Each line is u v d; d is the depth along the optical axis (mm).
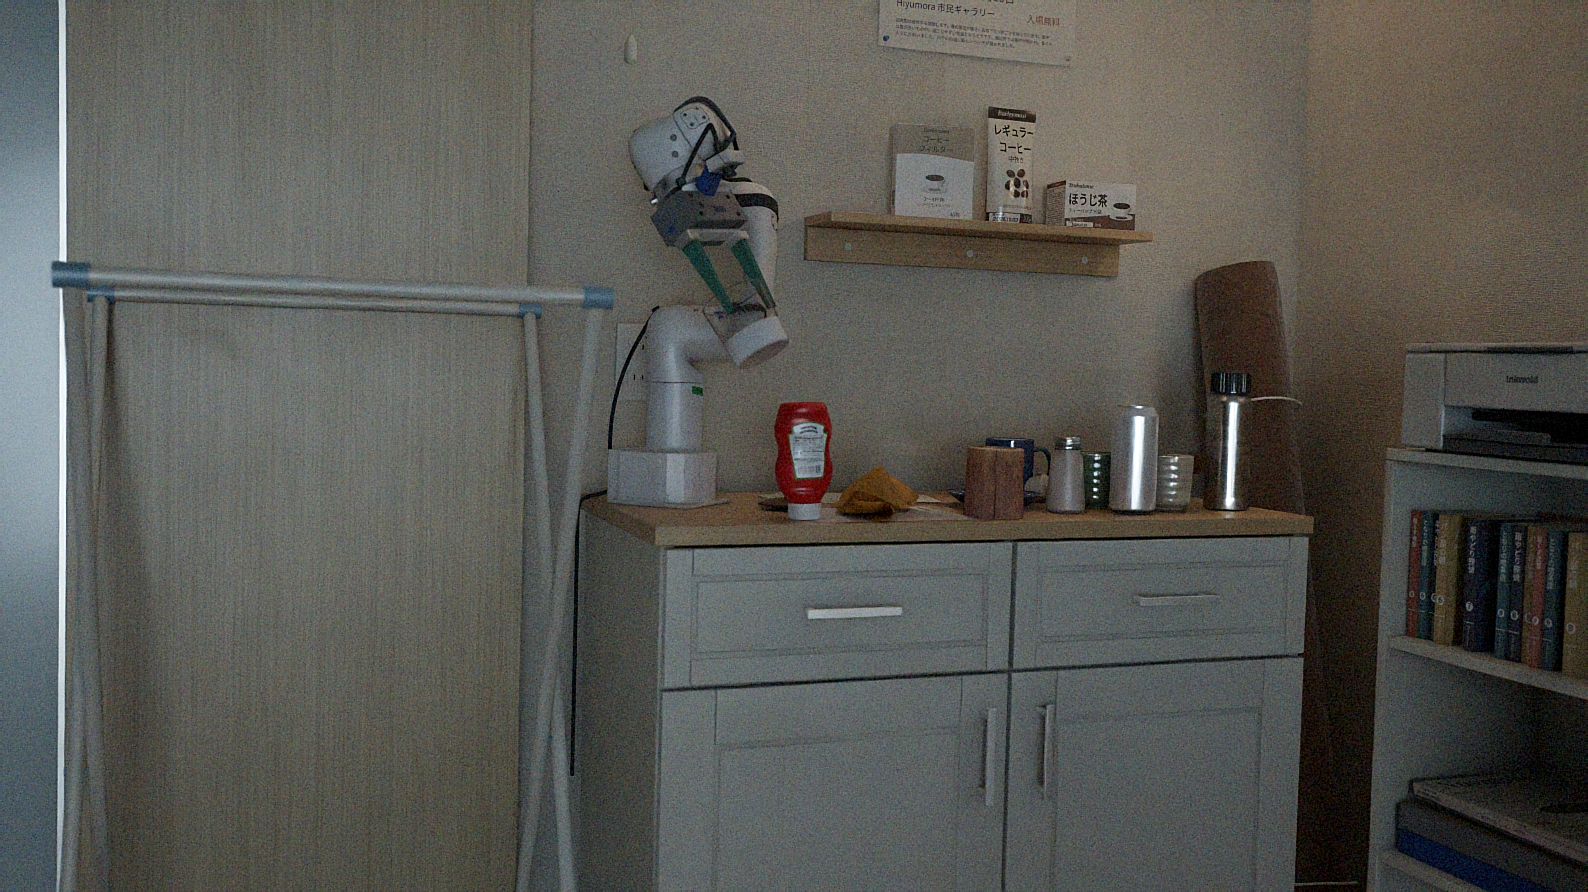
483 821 2151
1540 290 2169
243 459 2006
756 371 2312
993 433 2467
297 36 2001
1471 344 1871
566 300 1574
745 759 1838
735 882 1843
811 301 2338
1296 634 2130
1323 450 2600
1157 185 2553
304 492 2037
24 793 1948
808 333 2339
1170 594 2050
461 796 2138
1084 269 2493
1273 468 2415
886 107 2365
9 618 1930
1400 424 2427
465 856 2145
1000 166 2354
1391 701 2026
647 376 2068
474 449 2116
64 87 1904
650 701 1840
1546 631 1812
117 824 1977
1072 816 2013
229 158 1979
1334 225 2579
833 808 1885
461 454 2109
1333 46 2587
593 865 2136
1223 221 2606
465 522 2117
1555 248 2145
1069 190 2387
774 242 2093
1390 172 2454
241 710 2024
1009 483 1981
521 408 2136
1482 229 2271
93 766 1682
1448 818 1948
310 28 2006
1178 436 2598
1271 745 2125
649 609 1849
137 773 1982
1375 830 2034
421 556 2098
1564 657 1783
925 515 1997
